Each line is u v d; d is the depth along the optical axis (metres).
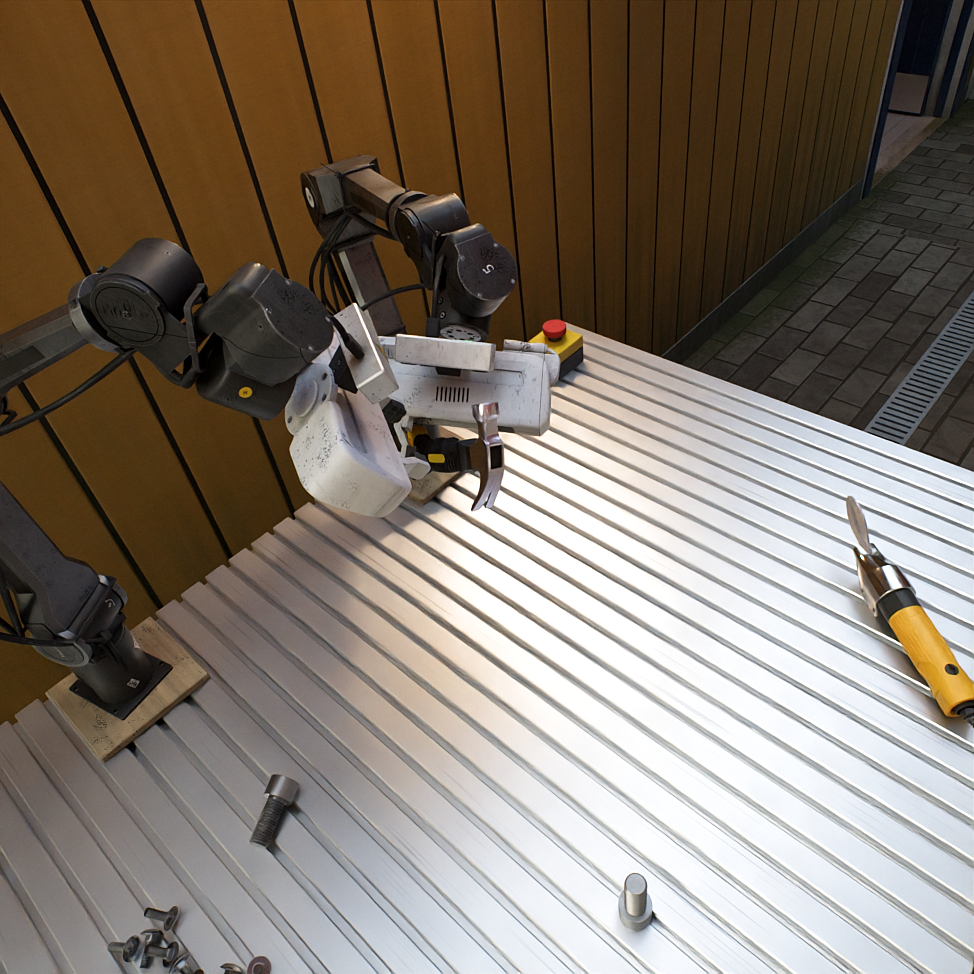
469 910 0.749
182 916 0.771
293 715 0.920
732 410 1.243
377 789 0.844
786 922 0.726
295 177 1.352
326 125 1.360
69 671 1.389
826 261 3.235
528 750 0.858
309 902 0.768
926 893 0.723
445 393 0.765
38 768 0.904
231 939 0.763
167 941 0.764
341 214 1.025
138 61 1.100
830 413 2.547
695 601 0.980
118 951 0.748
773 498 1.096
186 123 1.180
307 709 0.924
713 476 1.139
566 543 1.071
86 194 1.113
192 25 1.135
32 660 1.327
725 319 2.961
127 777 0.884
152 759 0.897
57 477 1.238
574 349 1.343
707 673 0.906
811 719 0.854
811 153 2.983
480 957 0.719
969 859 0.743
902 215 3.452
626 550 1.052
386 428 0.657
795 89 2.674
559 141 1.843
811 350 2.806
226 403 0.585
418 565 1.069
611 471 1.167
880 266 3.166
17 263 1.081
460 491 1.185
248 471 1.515
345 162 0.973
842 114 3.066
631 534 1.079
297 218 1.385
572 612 0.998
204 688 0.960
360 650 0.976
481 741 0.871
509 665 0.939
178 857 0.813
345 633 0.998
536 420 0.752
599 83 1.875
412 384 0.770
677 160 2.274
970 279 3.033
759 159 2.671
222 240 1.294
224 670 0.976
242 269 0.540
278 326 0.531
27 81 1.012
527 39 1.643
